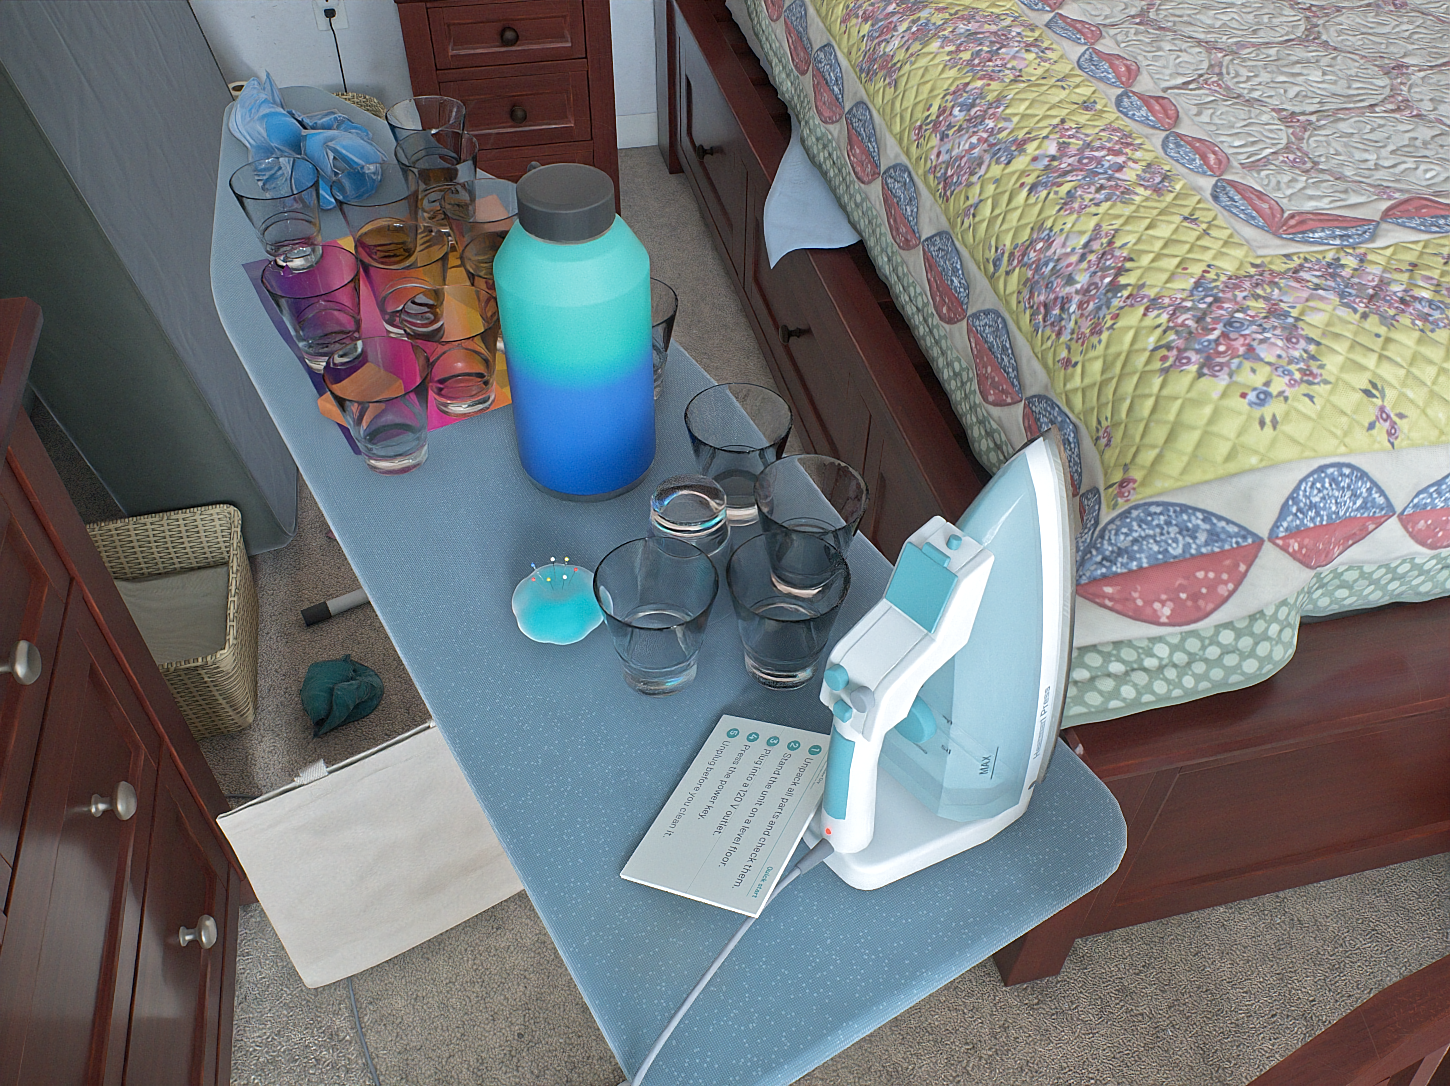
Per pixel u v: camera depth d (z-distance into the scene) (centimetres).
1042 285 129.3
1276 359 109.9
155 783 122.6
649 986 69.8
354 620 190.1
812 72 189.2
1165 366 113.6
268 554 199.9
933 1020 146.7
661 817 77.3
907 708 63.6
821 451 200.8
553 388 89.9
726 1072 66.4
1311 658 119.2
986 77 151.5
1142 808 126.3
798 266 196.1
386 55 274.5
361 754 127.3
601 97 237.4
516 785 79.3
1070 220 130.2
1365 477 109.8
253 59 268.2
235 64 268.0
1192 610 109.7
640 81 293.3
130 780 116.9
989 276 139.6
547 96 236.1
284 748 172.7
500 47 226.7
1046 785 80.2
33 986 88.0
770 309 222.8
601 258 84.4
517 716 83.2
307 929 138.0
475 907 152.4
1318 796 136.9
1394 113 145.4
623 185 289.8
